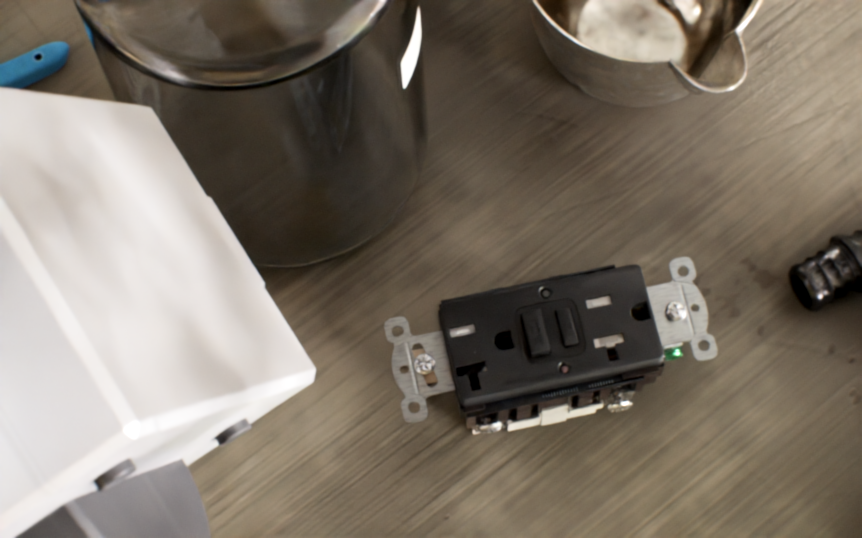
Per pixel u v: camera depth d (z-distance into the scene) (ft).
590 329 1.877
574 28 2.110
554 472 1.936
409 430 1.959
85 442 0.720
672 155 2.064
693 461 1.934
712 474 1.928
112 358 0.733
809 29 2.116
